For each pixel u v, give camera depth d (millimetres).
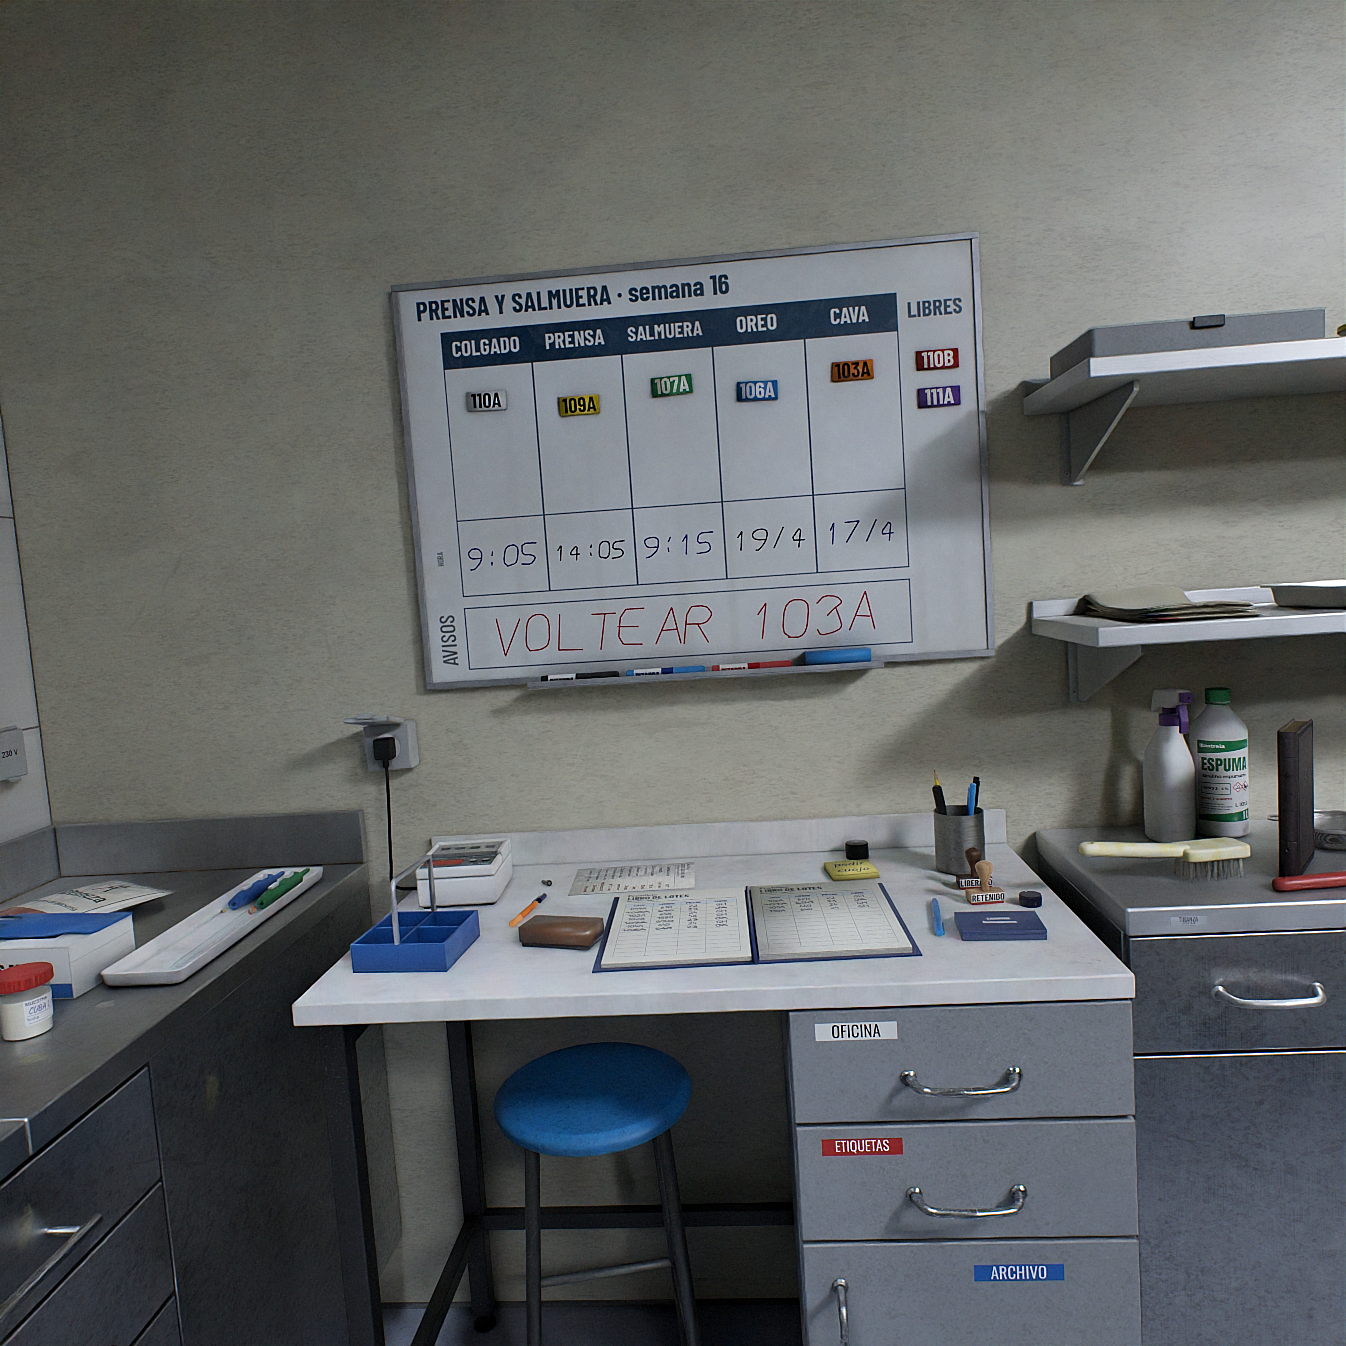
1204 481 1704
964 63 1671
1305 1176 1369
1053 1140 1215
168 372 1816
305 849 1856
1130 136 1663
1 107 1794
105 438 1835
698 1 1693
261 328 1796
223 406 1814
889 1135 1230
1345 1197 1368
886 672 1772
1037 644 1749
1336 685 1719
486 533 1783
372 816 1864
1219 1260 1389
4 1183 950
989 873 1458
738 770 1807
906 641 1747
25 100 1790
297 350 1795
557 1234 1913
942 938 1341
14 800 1819
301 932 1581
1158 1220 1390
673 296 1723
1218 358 1373
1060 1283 1231
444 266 1763
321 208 1769
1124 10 1646
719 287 1716
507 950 1406
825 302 1706
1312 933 1339
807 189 1707
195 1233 1254
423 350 1762
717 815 1817
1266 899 1349
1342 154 1642
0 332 1832
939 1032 1213
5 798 1797
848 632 1753
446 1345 1840
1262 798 1745
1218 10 1636
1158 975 1359
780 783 1803
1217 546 1712
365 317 1781
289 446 1812
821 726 1789
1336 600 1442
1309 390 1640
